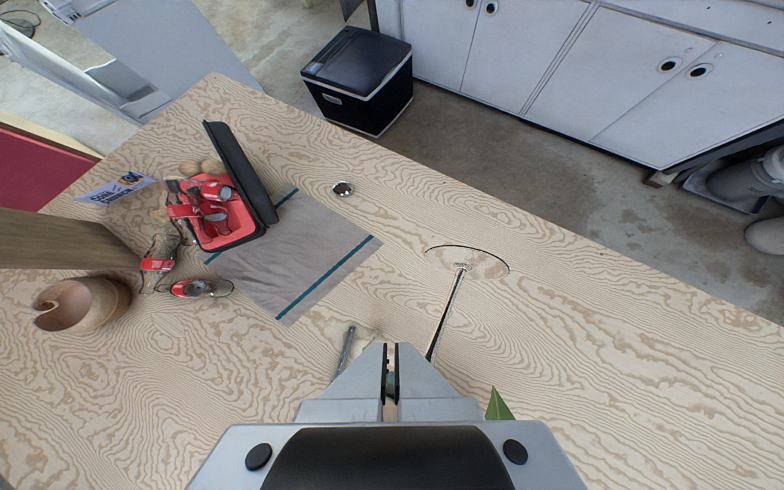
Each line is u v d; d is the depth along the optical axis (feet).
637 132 3.978
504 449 0.206
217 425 1.526
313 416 0.273
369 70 4.050
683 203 4.569
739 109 3.063
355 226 1.776
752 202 4.472
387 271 1.683
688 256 4.341
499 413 1.114
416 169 1.854
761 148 4.717
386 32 4.448
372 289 1.661
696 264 4.300
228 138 1.401
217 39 4.158
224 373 1.597
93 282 1.586
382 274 1.681
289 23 6.382
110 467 1.511
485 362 1.507
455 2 3.549
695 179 4.646
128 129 5.907
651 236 4.466
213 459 0.198
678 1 2.488
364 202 1.819
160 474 1.483
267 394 1.549
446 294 1.620
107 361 1.668
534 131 5.141
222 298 1.718
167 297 1.748
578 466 1.351
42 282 1.844
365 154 1.916
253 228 1.686
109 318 1.619
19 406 1.637
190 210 1.510
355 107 4.502
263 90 5.907
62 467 1.530
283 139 2.003
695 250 4.356
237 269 1.759
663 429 1.364
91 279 1.604
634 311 1.517
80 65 6.544
